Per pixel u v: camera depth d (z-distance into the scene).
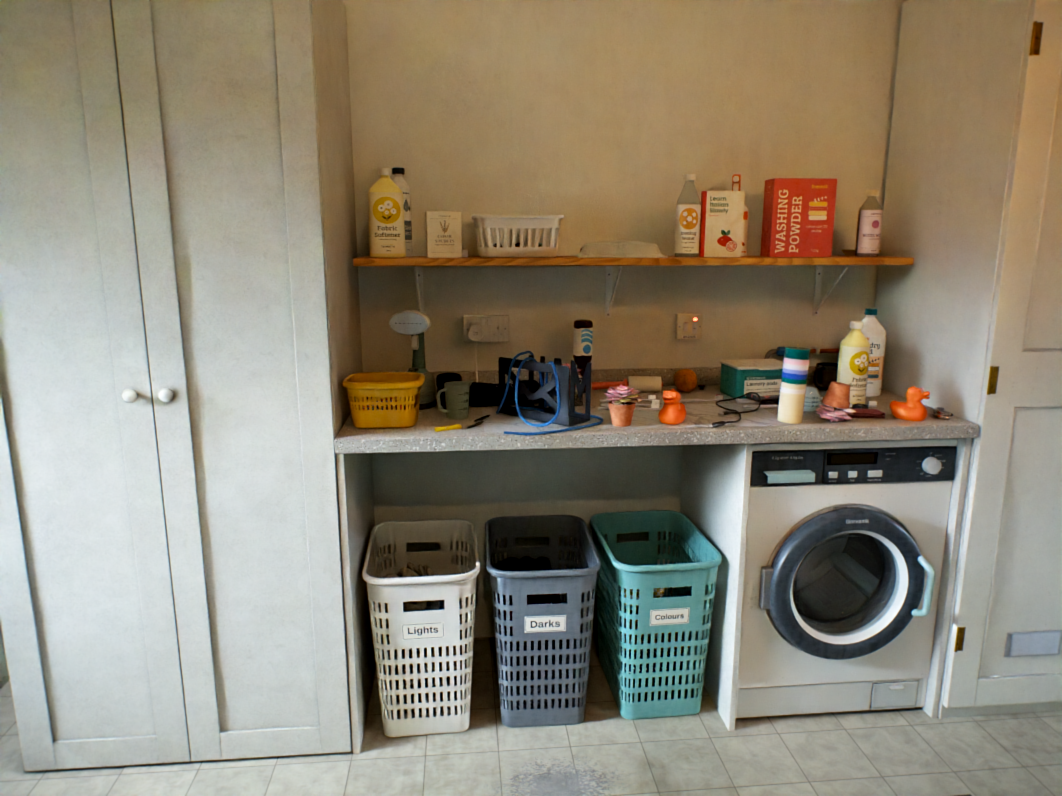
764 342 2.592
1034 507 2.129
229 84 1.729
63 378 1.827
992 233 1.997
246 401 1.880
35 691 1.974
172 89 1.720
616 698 2.316
